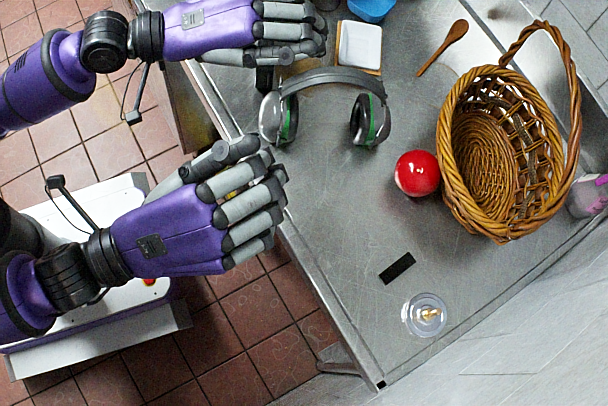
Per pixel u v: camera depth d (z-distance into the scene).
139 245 0.665
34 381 1.521
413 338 0.858
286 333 1.702
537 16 0.971
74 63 0.754
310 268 0.872
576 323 0.494
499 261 0.927
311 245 0.896
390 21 1.095
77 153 1.833
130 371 1.589
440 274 0.905
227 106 0.972
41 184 1.772
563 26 0.927
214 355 1.646
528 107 0.933
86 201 1.602
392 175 0.962
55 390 1.523
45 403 1.500
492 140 1.011
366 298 0.874
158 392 1.577
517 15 1.008
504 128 0.996
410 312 0.862
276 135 0.894
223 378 1.623
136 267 0.681
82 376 1.557
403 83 1.039
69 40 0.757
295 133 0.894
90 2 2.086
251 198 0.661
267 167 0.750
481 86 0.958
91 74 0.783
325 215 0.918
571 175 0.630
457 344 0.814
